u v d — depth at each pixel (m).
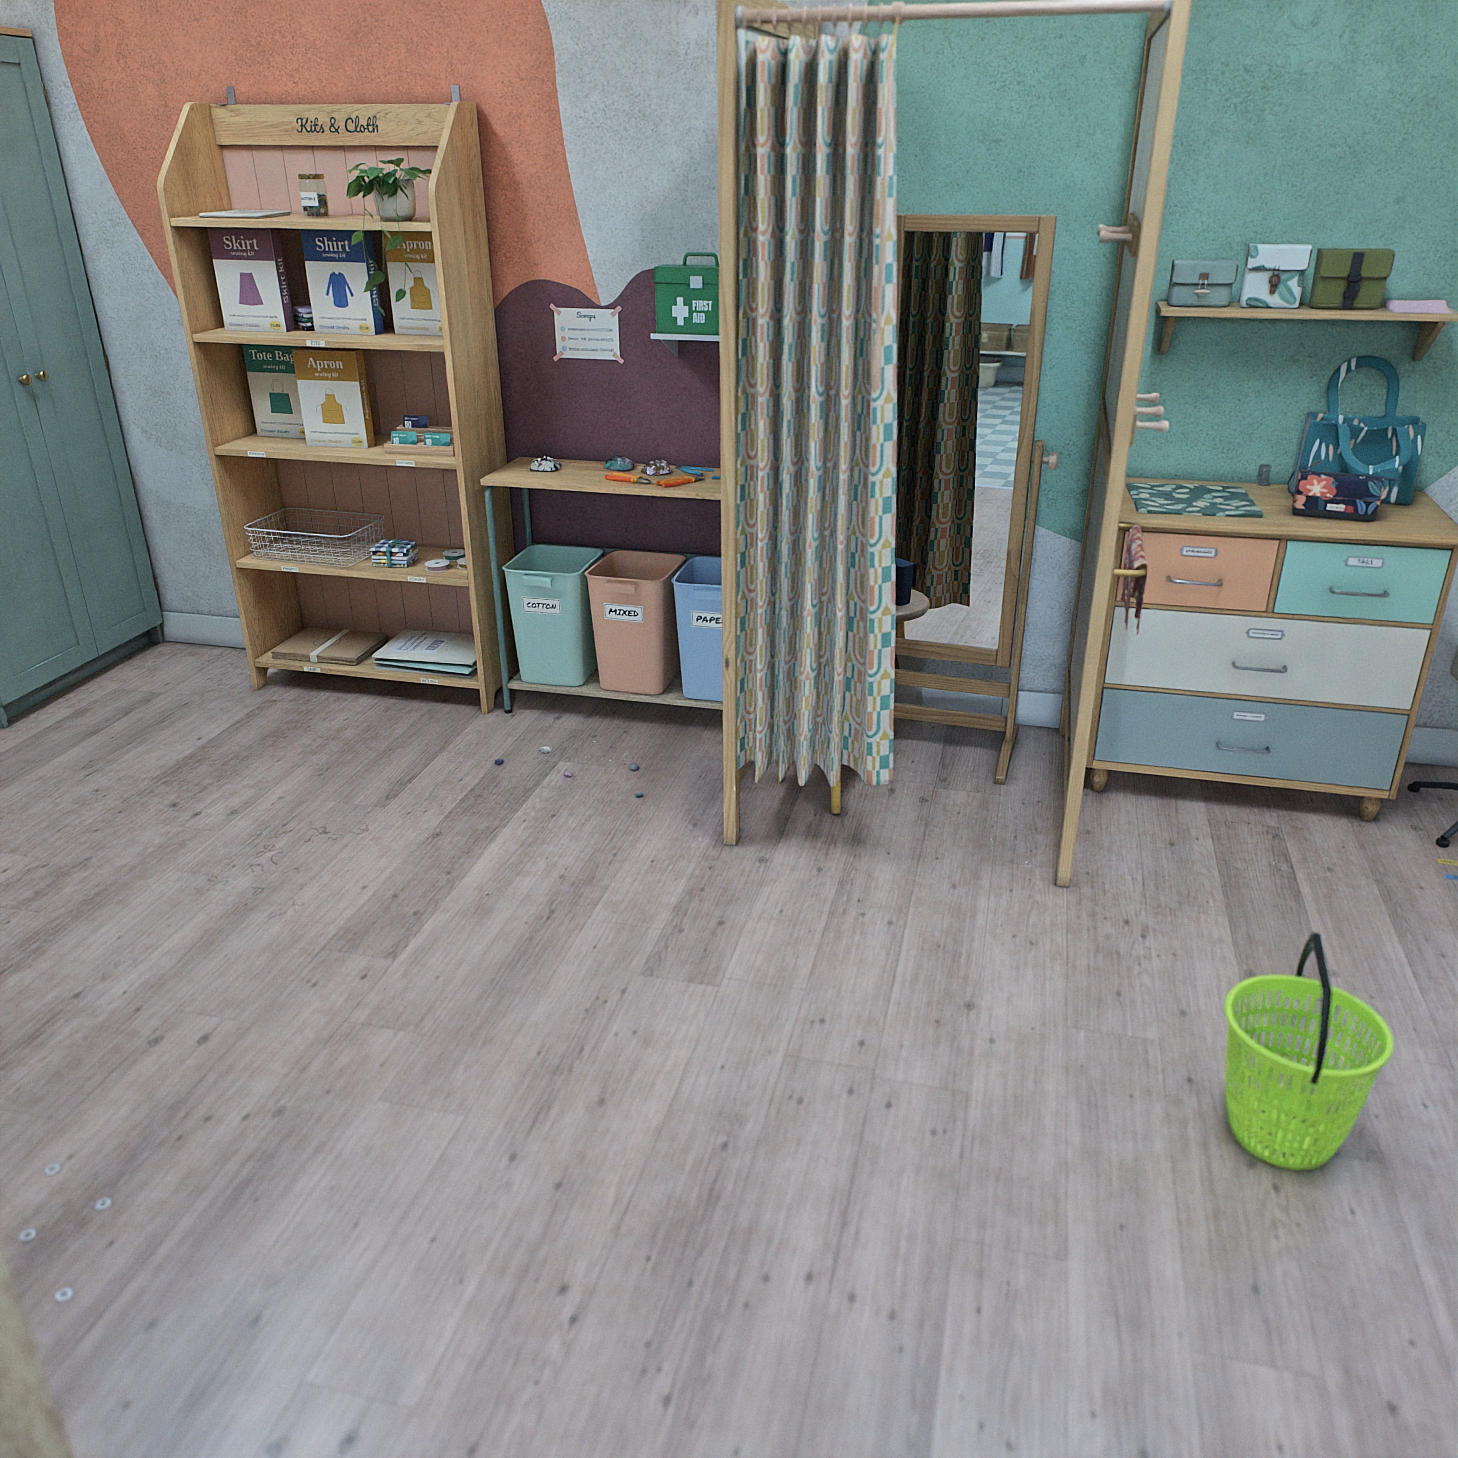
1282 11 3.094
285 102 3.787
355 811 3.537
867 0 3.298
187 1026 2.684
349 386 3.877
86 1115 2.442
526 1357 1.952
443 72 3.637
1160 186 2.455
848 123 2.519
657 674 3.961
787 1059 2.576
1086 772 3.739
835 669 3.045
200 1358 1.956
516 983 2.812
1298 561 3.190
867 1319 2.011
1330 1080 2.157
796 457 2.915
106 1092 2.500
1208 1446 1.820
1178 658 3.371
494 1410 1.872
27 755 3.871
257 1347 1.973
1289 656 3.297
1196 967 2.858
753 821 3.476
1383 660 3.243
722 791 3.638
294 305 4.028
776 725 3.270
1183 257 3.371
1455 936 2.969
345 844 3.372
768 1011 2.718
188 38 3.778
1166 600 3.313
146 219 4.058
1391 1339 1.981
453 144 3.524
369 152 3.760
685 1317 2.016
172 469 4.436
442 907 3.093
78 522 4.242
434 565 4.025
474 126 3.637
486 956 2.906
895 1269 2.099
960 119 3.361
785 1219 2.196
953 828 3.437
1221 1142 2.363
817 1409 1.871
